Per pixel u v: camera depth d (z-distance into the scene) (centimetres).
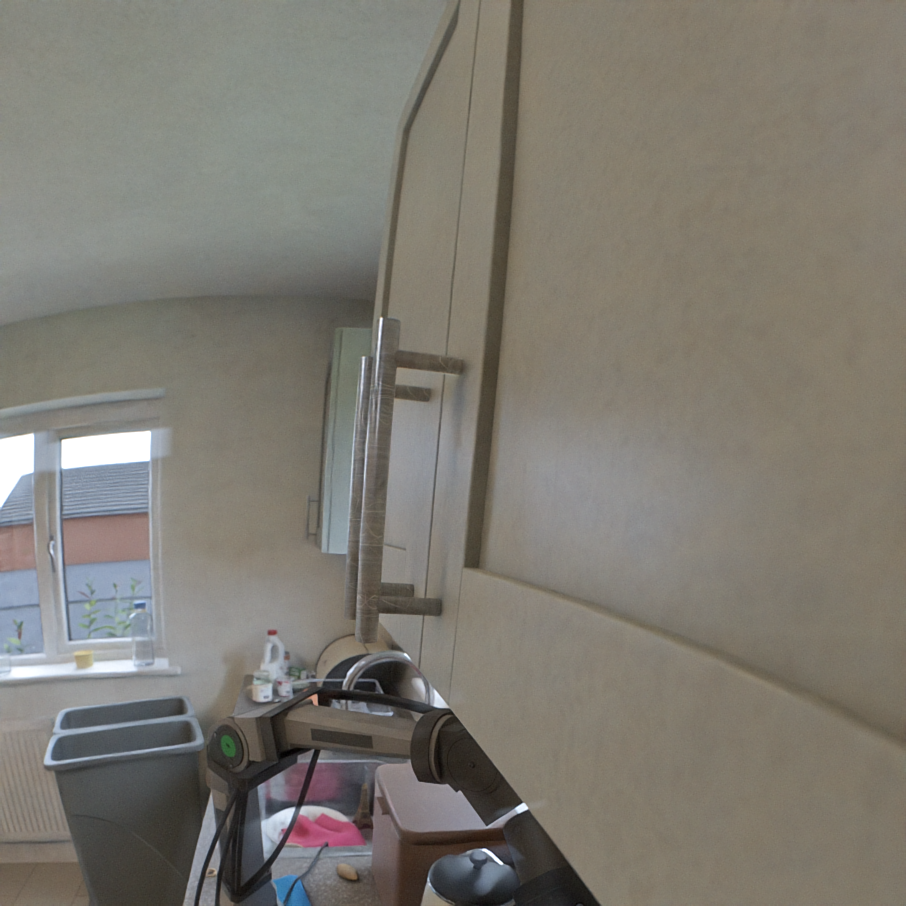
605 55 6.2
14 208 59.3
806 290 5.8
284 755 55.3
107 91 31.2
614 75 6.6
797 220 5.1
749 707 8.8
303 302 159.3
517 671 19.1
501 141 14.0
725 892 9.6
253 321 159.6
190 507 190.6
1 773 214.5
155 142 52.1
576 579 16.1
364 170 75.9
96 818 163.4
